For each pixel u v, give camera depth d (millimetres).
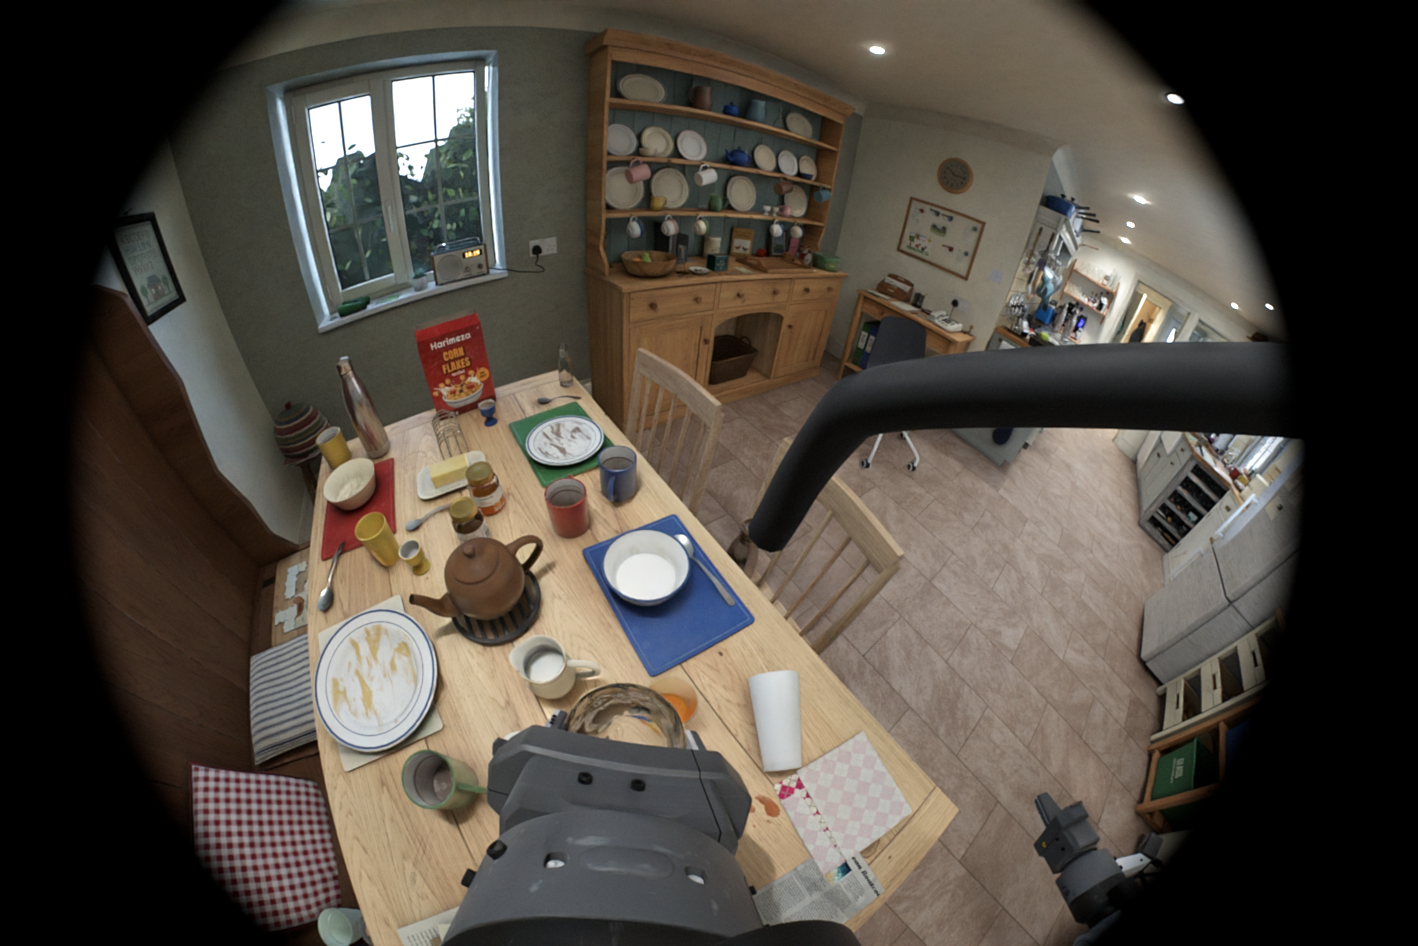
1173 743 655
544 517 808
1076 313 2153
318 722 402
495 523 782
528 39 950
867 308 2514
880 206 2375
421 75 907
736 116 1551
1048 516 2016
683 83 1408
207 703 400
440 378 948
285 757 496
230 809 267
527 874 55
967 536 1851
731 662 611
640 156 1554
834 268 2332
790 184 1922
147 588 341
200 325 710
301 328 1182
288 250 952
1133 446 2855
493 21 813
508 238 1587
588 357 2313
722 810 113
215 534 658
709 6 906
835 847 375
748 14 944
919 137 1824
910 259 2387
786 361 2693
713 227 2144
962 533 1866
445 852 322
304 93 643
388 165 1093
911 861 342
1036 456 2565
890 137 1994
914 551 1761
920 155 1898
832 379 3008
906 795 426
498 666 562
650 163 1669
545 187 1515
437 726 460
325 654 473
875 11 696
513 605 584
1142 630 1283
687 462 2121
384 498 785
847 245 2789
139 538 350
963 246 1990
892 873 333
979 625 1437
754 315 2597
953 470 2282
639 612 663
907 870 332
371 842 296
